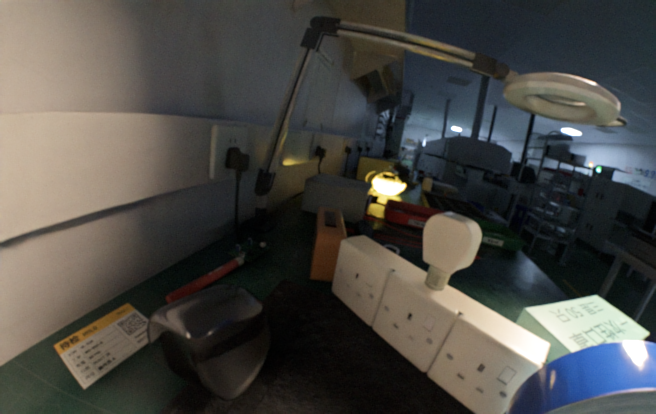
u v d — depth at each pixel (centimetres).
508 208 499.4
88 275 20.6
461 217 21.9
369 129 224.3
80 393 11.0
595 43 202.3
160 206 30.8
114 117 18.1
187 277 30.5
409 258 49.8
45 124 11.7
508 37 296.3
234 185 48.1
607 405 5.8
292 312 28.5
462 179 434.4
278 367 20.4
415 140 2094.8
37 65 11.0
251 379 16.3
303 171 85.2
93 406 10.7
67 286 17.8
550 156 258.7
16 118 9.2
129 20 18.1
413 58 518.3
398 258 28.9
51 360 11.8
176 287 28.0
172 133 26.0
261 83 47.5
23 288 12.7
